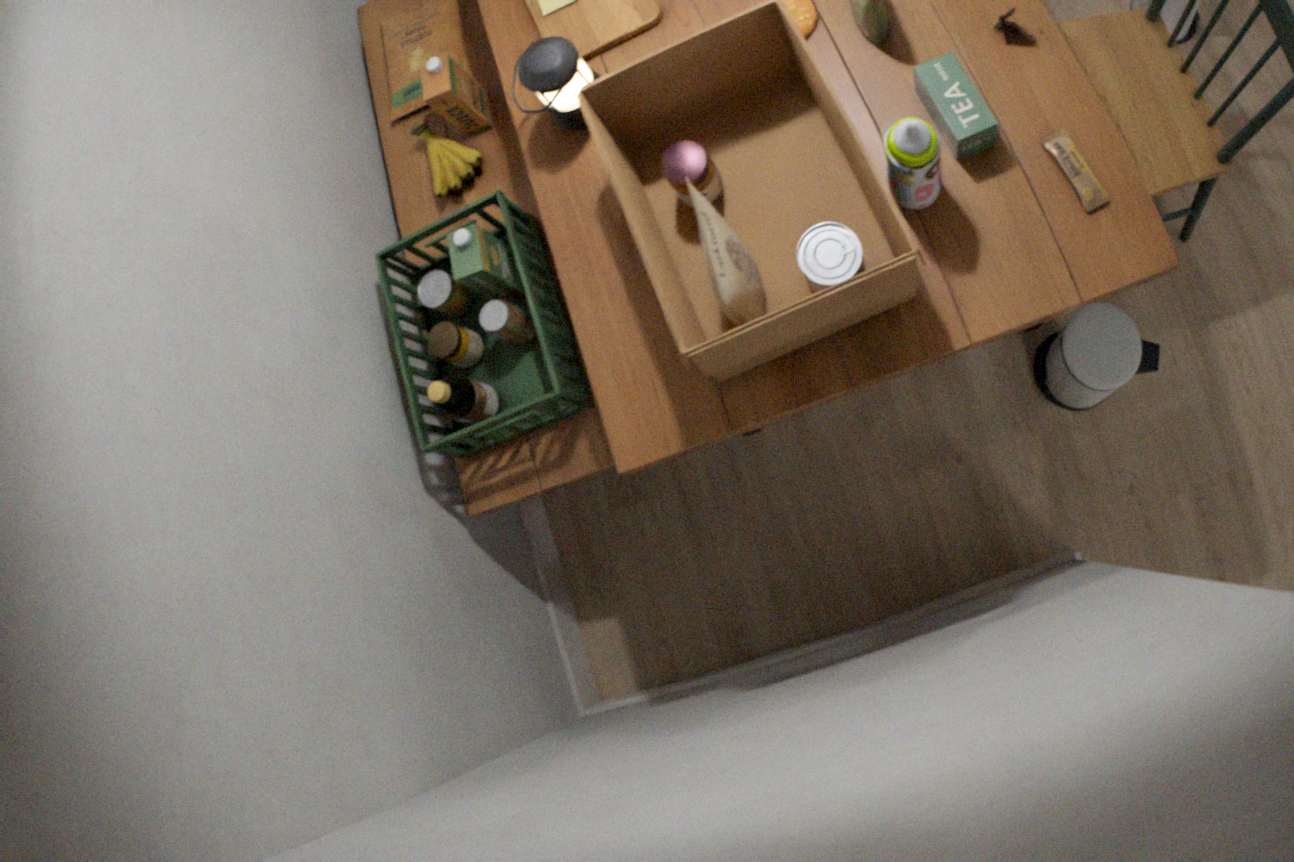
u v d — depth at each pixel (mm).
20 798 617
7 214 827
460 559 1656
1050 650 823
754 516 1937
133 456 949
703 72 1170
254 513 1141
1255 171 1606
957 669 942
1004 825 403
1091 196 1064
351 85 1876
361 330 1594
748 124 1249
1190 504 1611
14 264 826
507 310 1538
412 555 1499
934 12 1175
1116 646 702
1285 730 321
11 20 862
